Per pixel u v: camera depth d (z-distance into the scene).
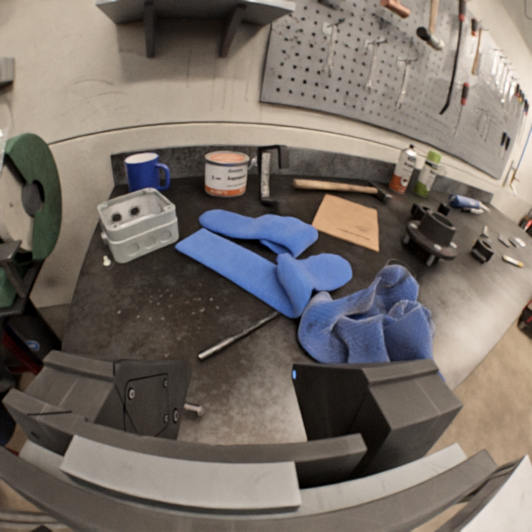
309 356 0.271
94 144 0.468
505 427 0.868
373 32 0.453
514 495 0.094
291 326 0.301
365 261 0.432
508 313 0.379
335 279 0.368
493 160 1.049
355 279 0.388
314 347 0.275
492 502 0.102
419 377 0.055
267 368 0.253
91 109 0.405
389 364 0.062
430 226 0.435
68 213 0.548
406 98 0.645
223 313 0.302
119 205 0.387
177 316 0.286
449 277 0.442
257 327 0.287
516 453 0.695
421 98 0.655
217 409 0.210
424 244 0.435
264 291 0.329
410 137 0.788
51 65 0.268
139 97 0.442
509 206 1.665
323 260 0.400
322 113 0.637
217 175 0.505
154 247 0.367
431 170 0.780
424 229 0.451
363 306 0.297
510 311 0.385
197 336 0.270
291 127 0.650
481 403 1.038
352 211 0.581
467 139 0.861
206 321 0.288
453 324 0.336
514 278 0.513
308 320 0.280
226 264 0.359
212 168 0.499
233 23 0.321
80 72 0.326
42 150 0.284
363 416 0.053
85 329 0.242
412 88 0.619
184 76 0.450
